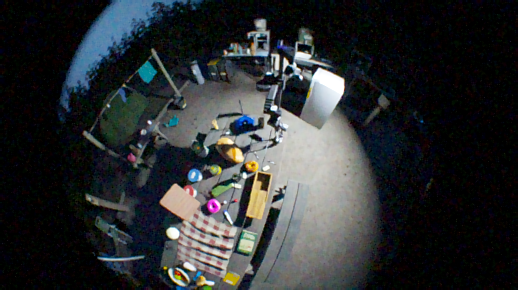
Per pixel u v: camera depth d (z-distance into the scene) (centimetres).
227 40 460.7
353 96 218.3
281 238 81.3
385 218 66.6
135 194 154.3
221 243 62.0
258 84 87.7
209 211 76.4
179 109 258.4
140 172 179.4
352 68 149.9
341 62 308.3
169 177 170.9
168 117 250.8
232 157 89.0
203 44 516.3
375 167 125.4
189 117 237.0
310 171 150.8
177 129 224.4
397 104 109.6
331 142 167.9
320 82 122.2
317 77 128.4
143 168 183.7
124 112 226.5
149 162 191.1
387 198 85.5
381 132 154.5
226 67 247.0
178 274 37.8
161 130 231.9
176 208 65.3
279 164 89.7
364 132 162.6
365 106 176.6
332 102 129.1
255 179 81.3
